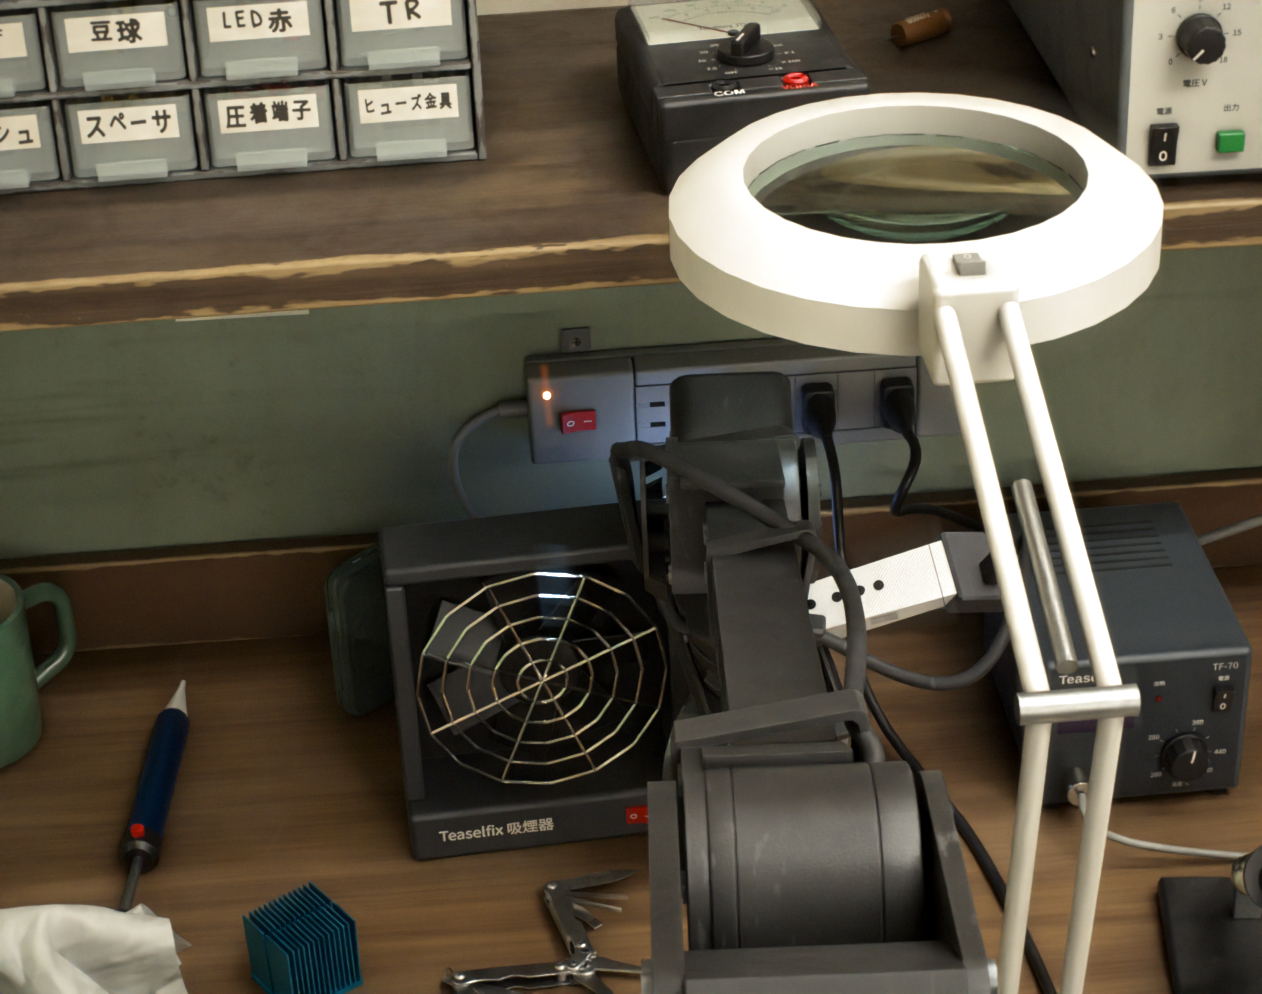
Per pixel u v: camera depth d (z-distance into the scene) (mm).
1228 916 1242
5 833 1366
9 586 1418
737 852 683
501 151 1187
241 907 1305
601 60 1282
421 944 1274
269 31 1143
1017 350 853
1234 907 1237
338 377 1455
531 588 1301
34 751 1431
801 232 933
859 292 907
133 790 1395
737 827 687
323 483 1489
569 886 1294
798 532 969
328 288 1097
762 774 705
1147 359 1481
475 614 1306
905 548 1514
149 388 1451
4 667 1389
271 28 1142
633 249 1097
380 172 1173
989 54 1266
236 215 1139
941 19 1282
